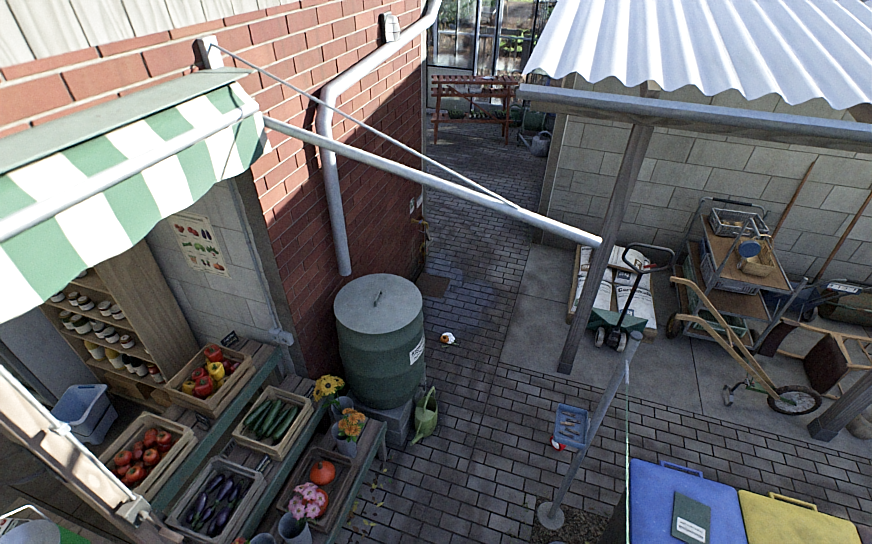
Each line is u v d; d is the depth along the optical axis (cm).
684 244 454.4
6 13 94.2
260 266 225.7
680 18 265.9
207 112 133.9
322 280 263.3
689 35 254.5
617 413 335.3
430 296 438.0
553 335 398.8
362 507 278.2
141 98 121.4
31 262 93.1
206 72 143.5
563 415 217.9
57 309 282.6
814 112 349.0
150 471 194.0
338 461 250.2
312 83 209.7
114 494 151.4
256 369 247.4
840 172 368.5
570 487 290.1
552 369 368.1
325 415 310.4
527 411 335.8
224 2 149.1
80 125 104.7
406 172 149.0
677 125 222.9
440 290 444.5
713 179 405.3
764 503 195.0
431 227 537.0
